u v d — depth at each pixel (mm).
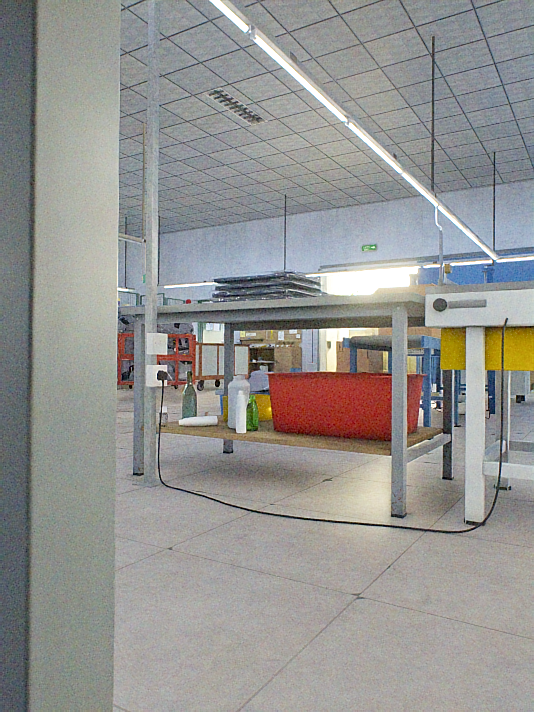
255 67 6697
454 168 10186
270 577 1321
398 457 1825
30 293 187
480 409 1745
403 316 1821
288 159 9793
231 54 6414
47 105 192
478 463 1746
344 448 1931
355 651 990
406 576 1334
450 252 11563
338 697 856
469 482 1760
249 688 877
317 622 1098
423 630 1069
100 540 213
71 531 201
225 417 2614
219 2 2669
